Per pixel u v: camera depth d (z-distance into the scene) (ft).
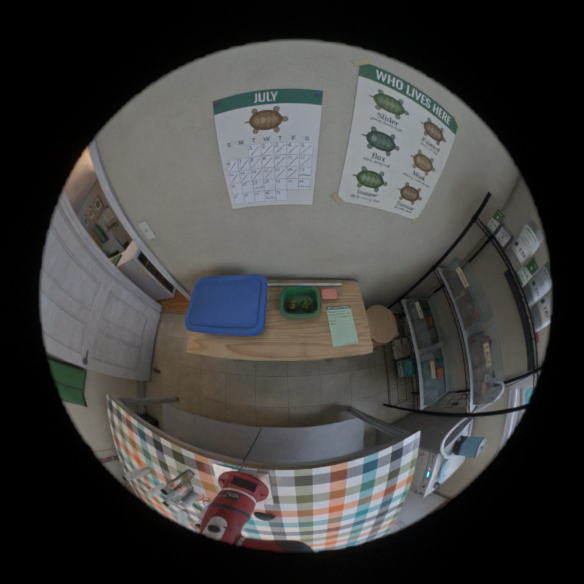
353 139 0.777
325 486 0.706
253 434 2.486
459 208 1.038
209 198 1.301
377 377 3.955
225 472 0.717
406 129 0.473
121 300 2.486
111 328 1.919
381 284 3.166
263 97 0.385
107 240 4.545
